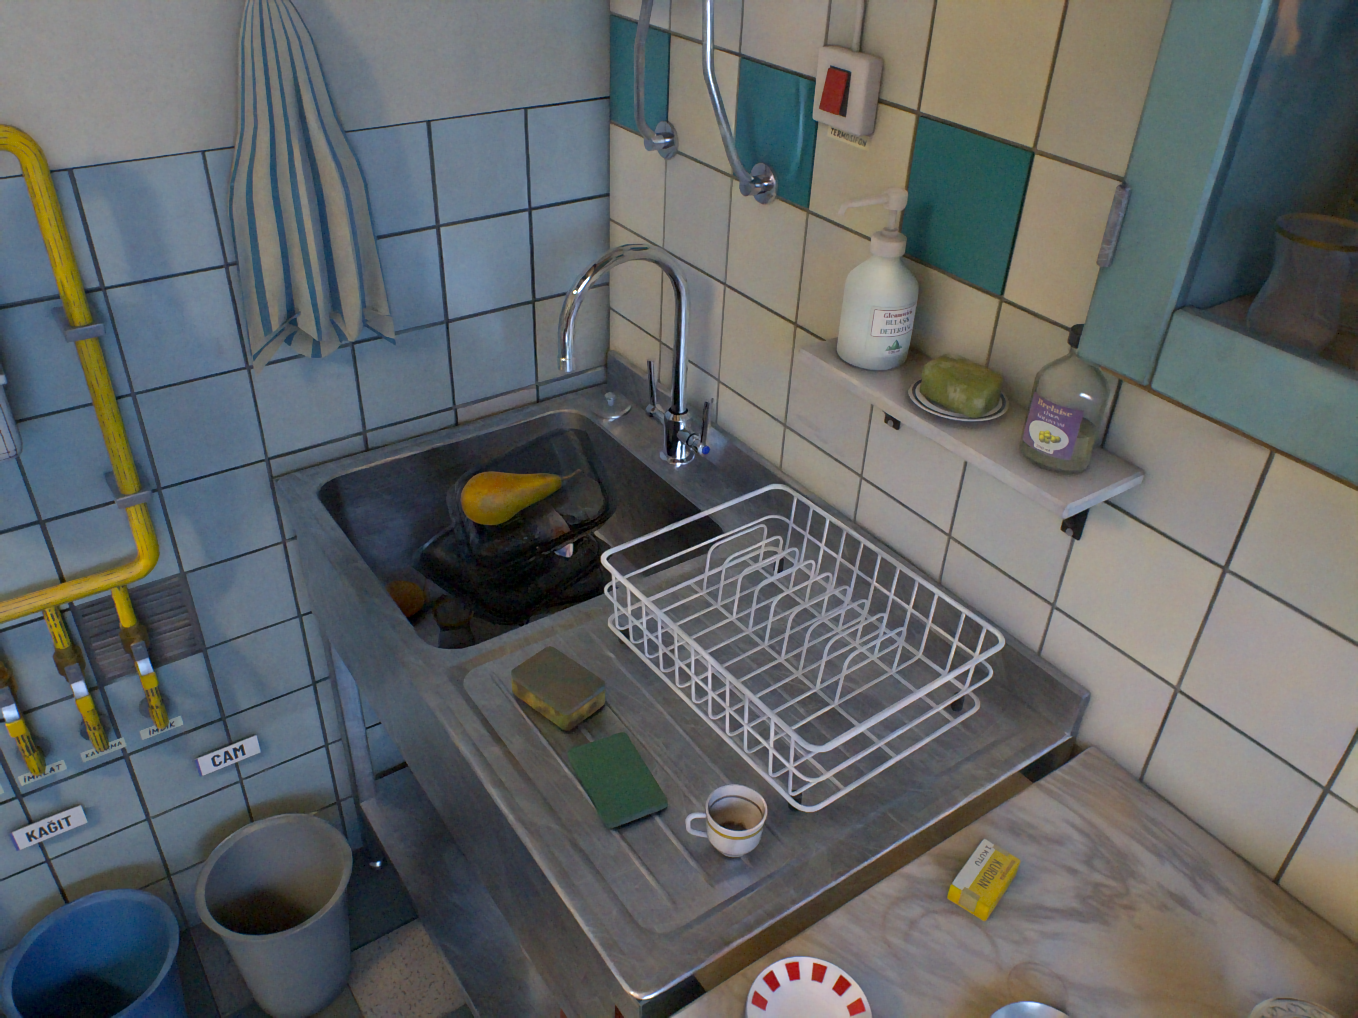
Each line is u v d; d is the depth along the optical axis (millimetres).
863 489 1395
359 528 1656
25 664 1524
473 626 1629
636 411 1780
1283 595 956
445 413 1724
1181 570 1036
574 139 1620
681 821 1096
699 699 1205
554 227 1674
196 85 1293
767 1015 892
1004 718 1225
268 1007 1790
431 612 1653
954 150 1111
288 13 1271
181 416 1480
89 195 1285
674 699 1239
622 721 1206
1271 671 988
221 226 1389
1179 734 1095
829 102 1188
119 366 1400
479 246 1615
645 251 1428
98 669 1600
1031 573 1197
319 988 1782
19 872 1686
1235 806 1065
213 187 1360
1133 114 938
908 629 1345
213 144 1335
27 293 1298
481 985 1659
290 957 1689
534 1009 1630
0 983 1552
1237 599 995
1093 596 1134
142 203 1322
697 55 1412
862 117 1173
